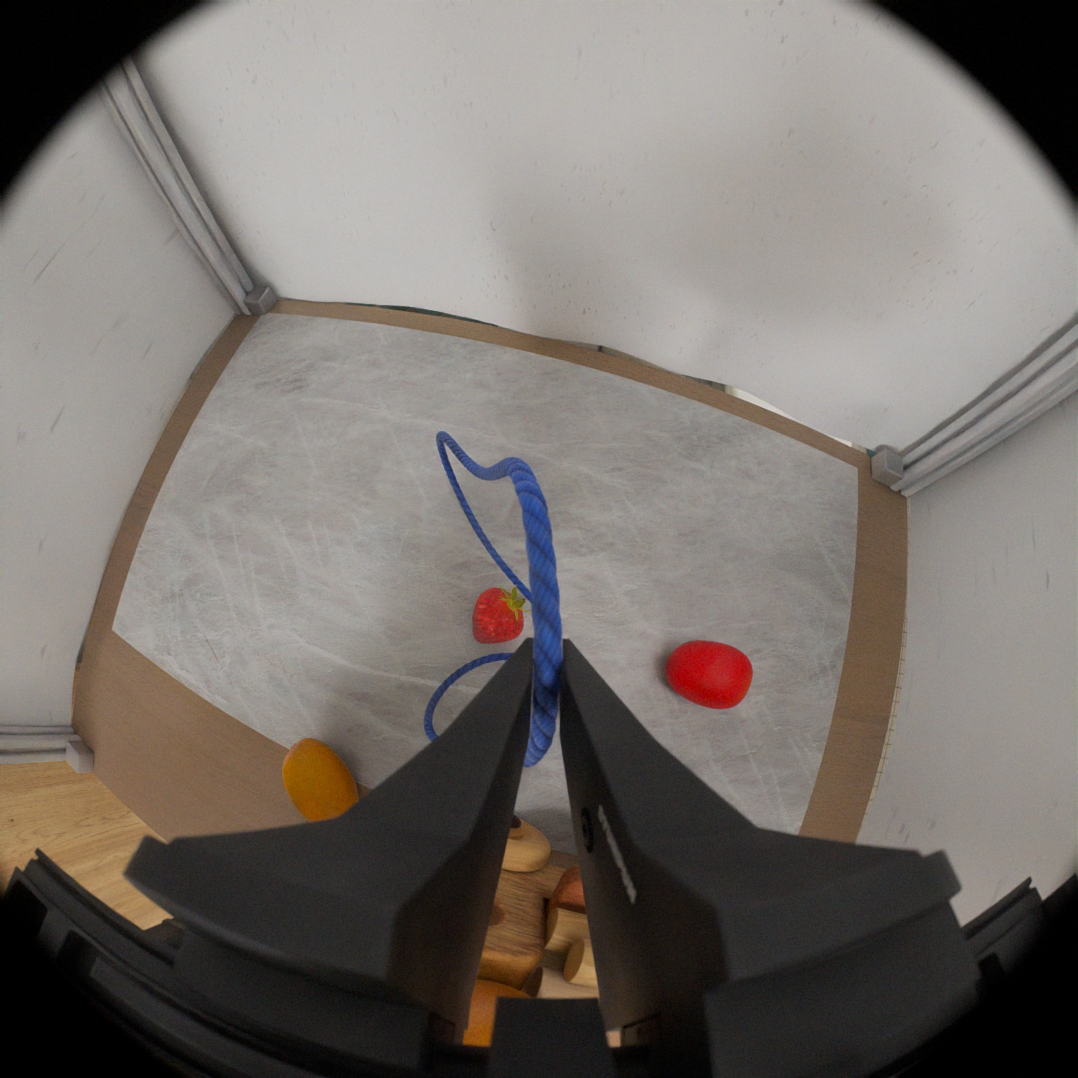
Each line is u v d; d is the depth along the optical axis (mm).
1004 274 141
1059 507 169
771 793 305
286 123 202
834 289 251
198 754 301
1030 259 116
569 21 121
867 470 391
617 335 397
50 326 191
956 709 246
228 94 159
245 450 380
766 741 318
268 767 304
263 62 139
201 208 277
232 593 341
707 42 116
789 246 235
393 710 321
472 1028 98
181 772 294
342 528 360
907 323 233
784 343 328
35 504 234
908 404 312
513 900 198
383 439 383
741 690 285
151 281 291
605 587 351
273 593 343
